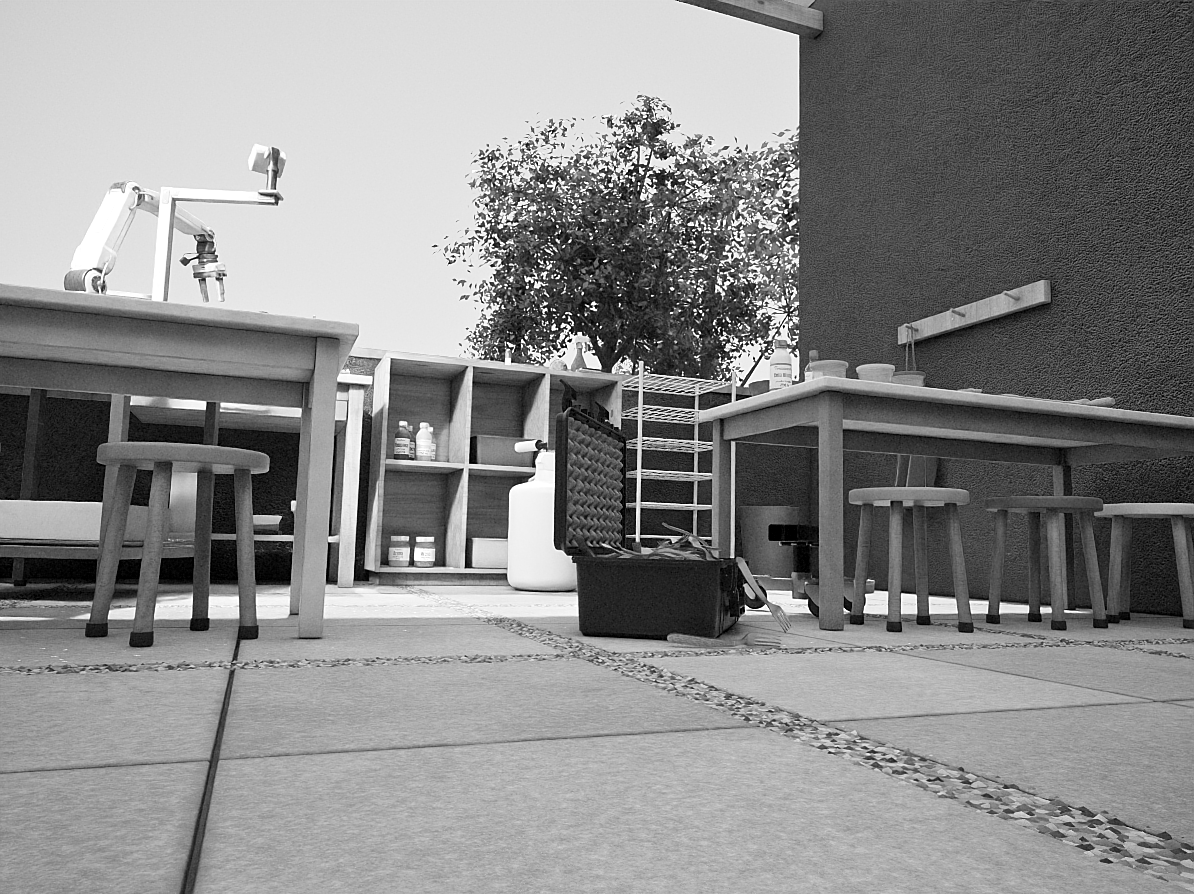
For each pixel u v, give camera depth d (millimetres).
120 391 1881
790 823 557
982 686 1150
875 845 519
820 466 1959
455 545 3503
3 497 3183
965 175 3603
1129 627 2190
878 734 832
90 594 2443
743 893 442
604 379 3703
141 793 586
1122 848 528
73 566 3244
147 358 1789
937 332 3648
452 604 2398
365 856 480
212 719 826
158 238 2481
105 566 1459
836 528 1922
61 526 2242
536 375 3653
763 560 3968
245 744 731
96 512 2249
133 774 632
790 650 1520
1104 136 3002
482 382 3844
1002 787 658
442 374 3682
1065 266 3117
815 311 4542
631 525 4096
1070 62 3152
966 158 3604
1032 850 517
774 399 2102
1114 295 2927
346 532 3066
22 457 3216
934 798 621
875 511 3997
